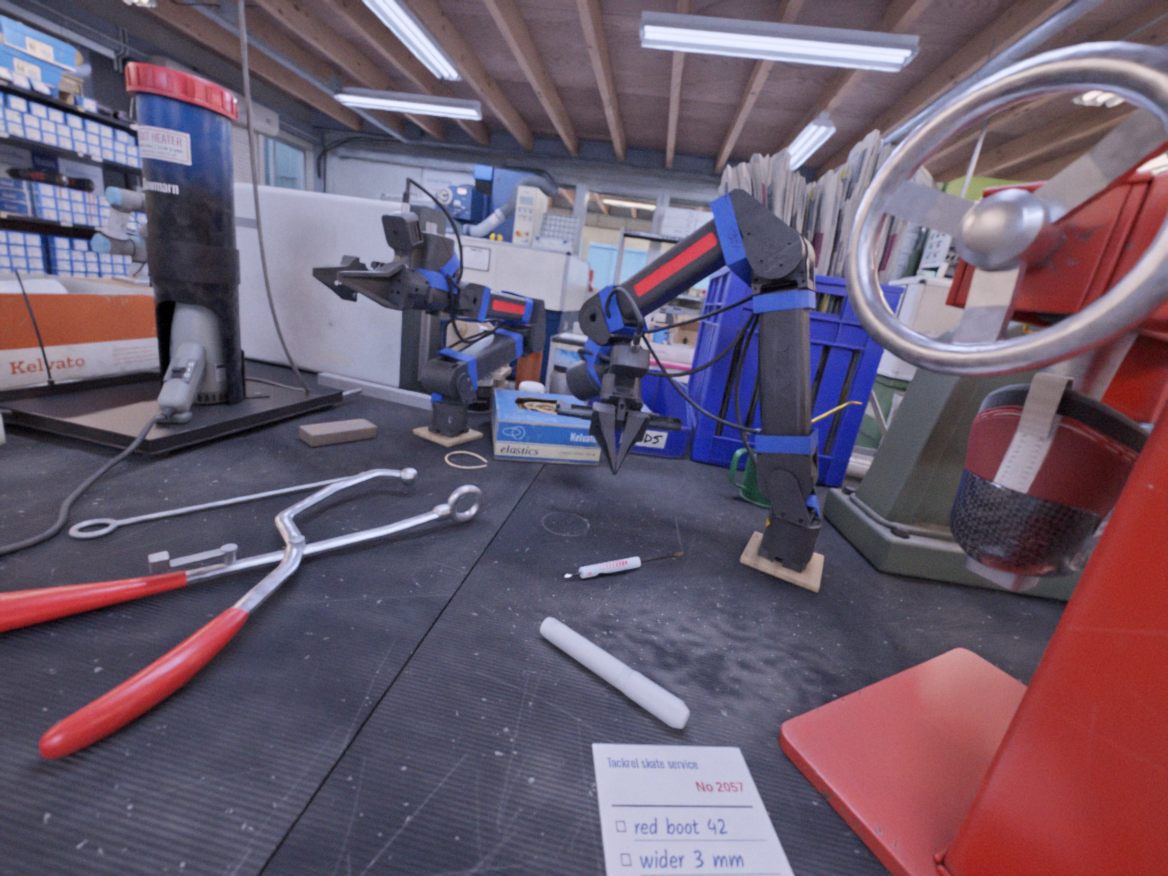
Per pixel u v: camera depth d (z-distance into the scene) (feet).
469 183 21.010
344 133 20.881
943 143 0.721
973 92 0.664
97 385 2.575
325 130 20.868
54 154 11.365
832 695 1.278
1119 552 0.664
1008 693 1.332
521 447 2.597
